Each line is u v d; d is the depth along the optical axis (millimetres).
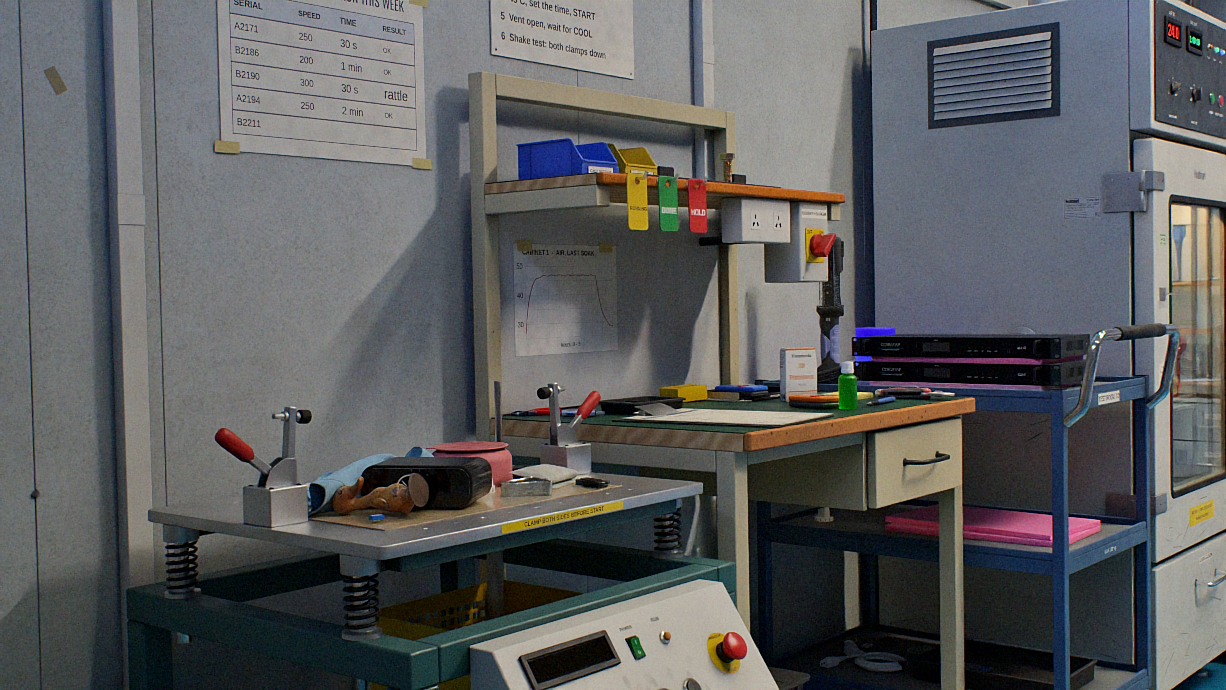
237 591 1989
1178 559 3202
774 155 3258
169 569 1846
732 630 1862
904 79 3437
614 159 2430
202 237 2050
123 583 1940
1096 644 3170
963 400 2624
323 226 2224
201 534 1880
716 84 3073
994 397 2709
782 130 3285
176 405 2017
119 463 1935
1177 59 3173
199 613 1782
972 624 3370
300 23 2184
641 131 2865
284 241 2165
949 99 3352
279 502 1703
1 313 1814
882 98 3478
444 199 2431
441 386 2428
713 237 2922
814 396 2485
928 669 2970
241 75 2099
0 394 1813
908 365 2980
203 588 1945
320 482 1751
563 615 1712
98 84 1919
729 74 3113
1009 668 3057
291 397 2177
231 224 2089
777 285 3271
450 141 2442
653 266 2823
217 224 2070
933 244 3401
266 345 2140
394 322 2342
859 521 3133
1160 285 3093
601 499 1879
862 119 3586
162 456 1999
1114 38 3093
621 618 1731
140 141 1939
